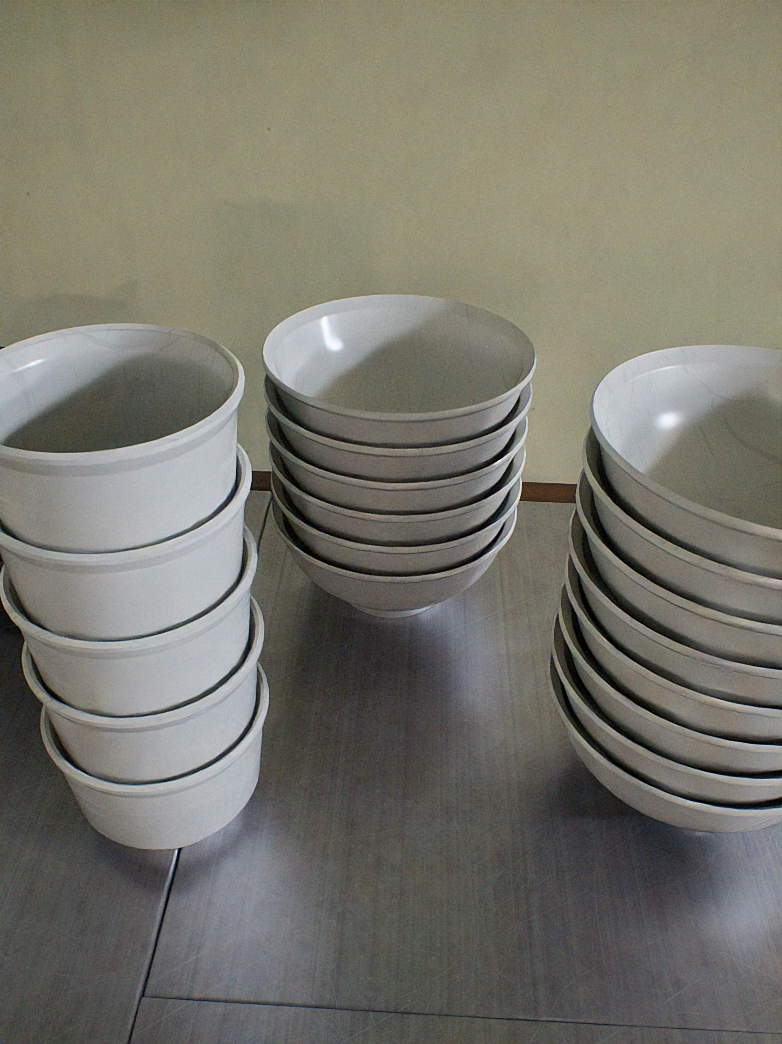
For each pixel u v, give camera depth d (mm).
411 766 473
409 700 510
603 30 538
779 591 315
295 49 553
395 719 499
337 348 548
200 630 343
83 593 321
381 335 555
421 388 552
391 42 548
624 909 411
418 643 546
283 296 645
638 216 600
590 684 399
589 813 451
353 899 413
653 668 366
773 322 637
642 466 399
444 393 546
